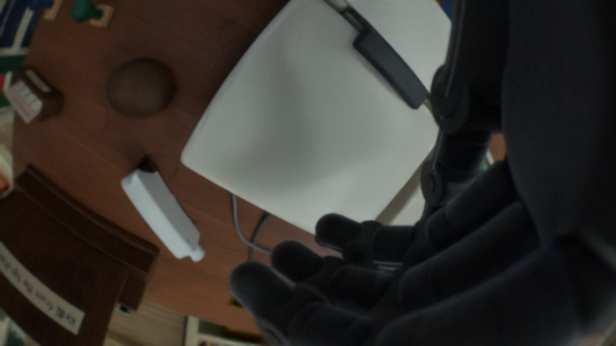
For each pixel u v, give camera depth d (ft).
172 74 0.626
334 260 0.250
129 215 0.780
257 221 0.934
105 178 0.690
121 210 0.761
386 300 0.172
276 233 0.982
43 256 0.372
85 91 0.532
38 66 0.370
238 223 0.917
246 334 4.773
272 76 0.361
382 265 0.250
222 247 0.950
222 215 0.885
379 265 0.253
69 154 0.594
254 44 0.336
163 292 0.996
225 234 0.926
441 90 0.190
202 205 0.847
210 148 0.387
